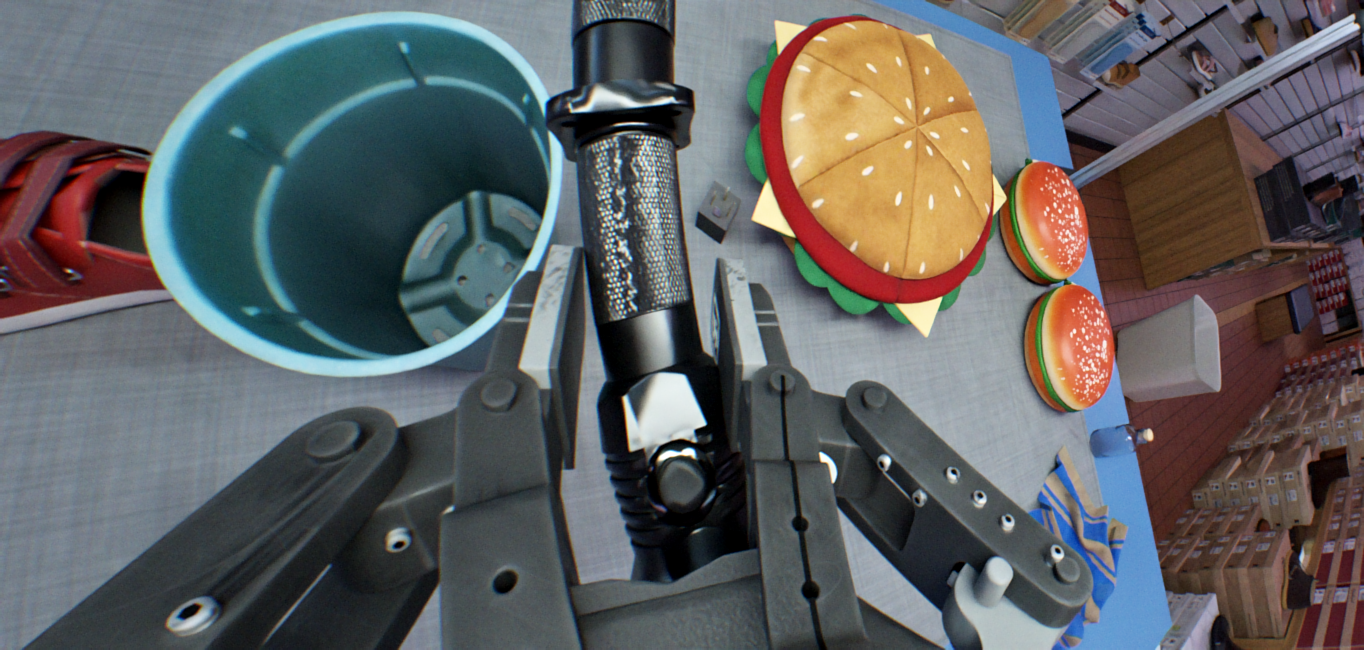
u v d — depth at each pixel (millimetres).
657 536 64
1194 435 2891
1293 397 3988
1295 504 2273
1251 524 2133
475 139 151
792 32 383
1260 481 2411
